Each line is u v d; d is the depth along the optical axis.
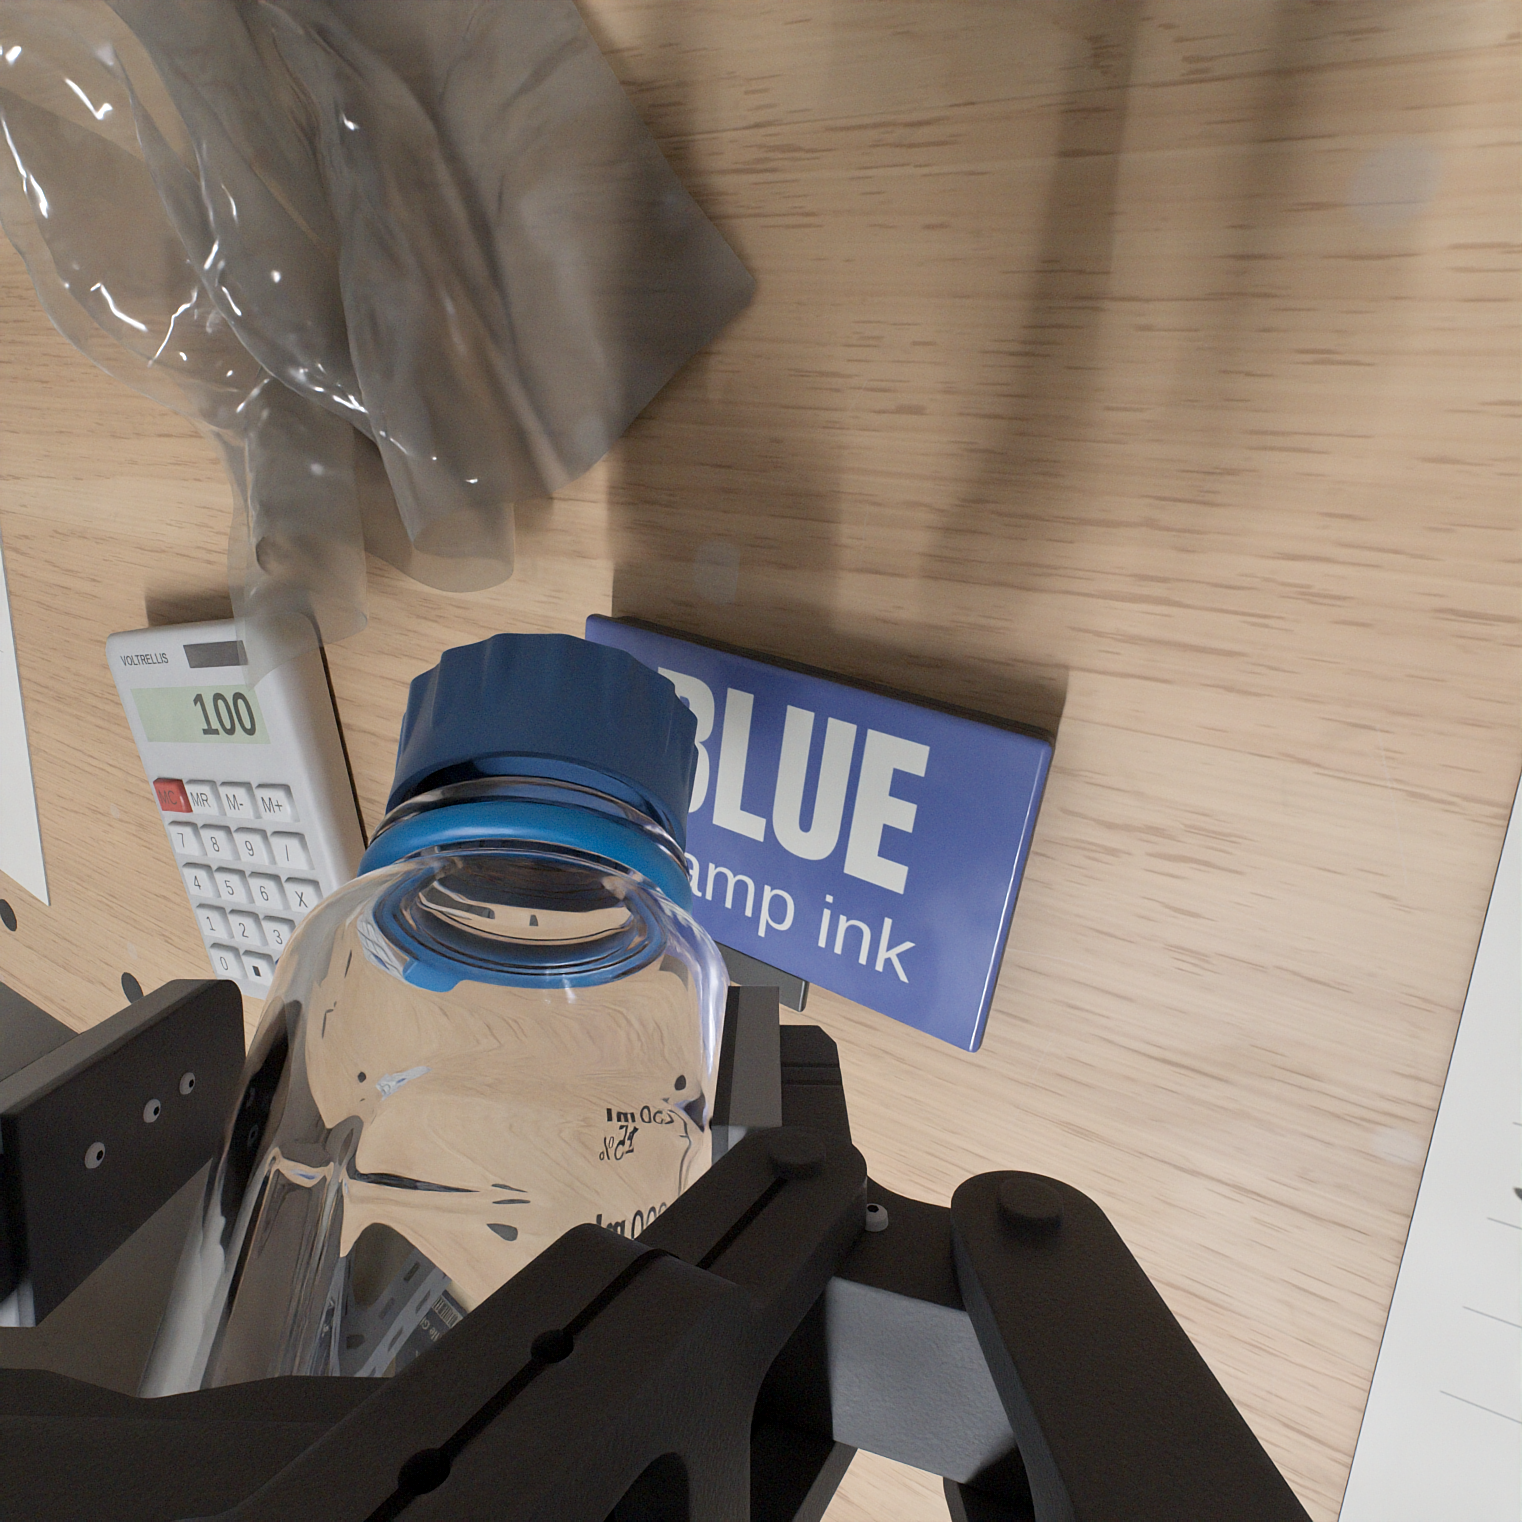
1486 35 0.131
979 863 0.186
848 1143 0.082
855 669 0.206
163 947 0.410
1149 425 0.165
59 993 0.483
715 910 0.224
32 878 0.460
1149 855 0.184
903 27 0.169
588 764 0.142
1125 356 0.164
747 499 0.209
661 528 0.222
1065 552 0.177
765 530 0.208
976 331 0.175
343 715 0.303
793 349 0.194
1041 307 0.169
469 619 0.263
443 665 0.154
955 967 0.195
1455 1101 0.166
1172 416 0.163
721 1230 0.070
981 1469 0.069
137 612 0.351
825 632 0.207
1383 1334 0.184
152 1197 0.107
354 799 0.311
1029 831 0.180
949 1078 0.220
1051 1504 0.051
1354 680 0.159
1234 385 0.157
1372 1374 0.187
